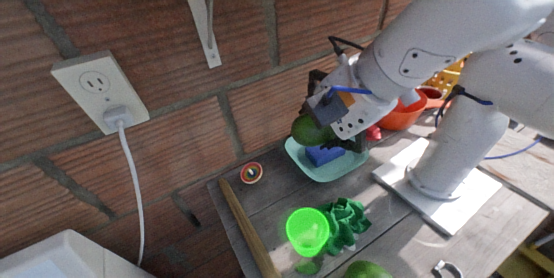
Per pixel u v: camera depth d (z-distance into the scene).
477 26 0.176
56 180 0.407
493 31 0.179
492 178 0.537
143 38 0.345
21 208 0.403
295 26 0.466
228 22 0.397
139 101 0.373
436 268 0.407
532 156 0.565
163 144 0.469
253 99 0.522
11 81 0.300
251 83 0.494
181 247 0.723
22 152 0.354
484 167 0.550
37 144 0.357
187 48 0.386
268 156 0.639
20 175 0.369
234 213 0.514
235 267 1.030
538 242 1.023
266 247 0.463
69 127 0.366
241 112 0.525
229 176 0.600
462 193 0.490
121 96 0.346
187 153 0.514
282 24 0.451
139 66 0.365
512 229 0.453
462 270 0.409
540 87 0.279
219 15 0.383
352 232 0.466
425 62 0.215
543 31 0.325
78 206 0.454
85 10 0.297
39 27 0.285
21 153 0.354
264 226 0.495
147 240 0.619
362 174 0.572
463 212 0.471
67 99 0.342
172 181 0.542
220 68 0.437
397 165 0.568
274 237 0.476
